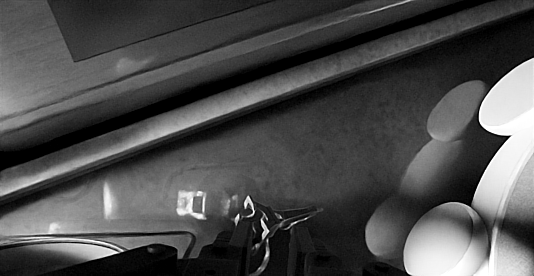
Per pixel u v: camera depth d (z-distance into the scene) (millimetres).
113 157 199
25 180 186
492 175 196
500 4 244
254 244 189
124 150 197
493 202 188
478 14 241
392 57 235
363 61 224
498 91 231
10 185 185
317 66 218
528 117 192
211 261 85
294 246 132
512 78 224
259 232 193
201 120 205
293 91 218
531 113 190
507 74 232
